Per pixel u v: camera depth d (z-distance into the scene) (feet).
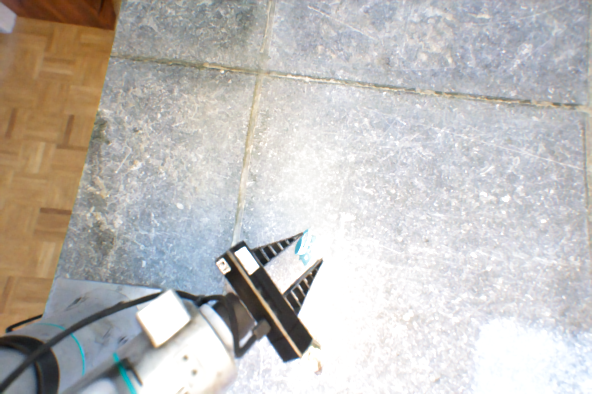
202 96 1.927
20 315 4.250
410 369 1.672
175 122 1.896
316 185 1.838
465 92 1.950
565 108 1.936
